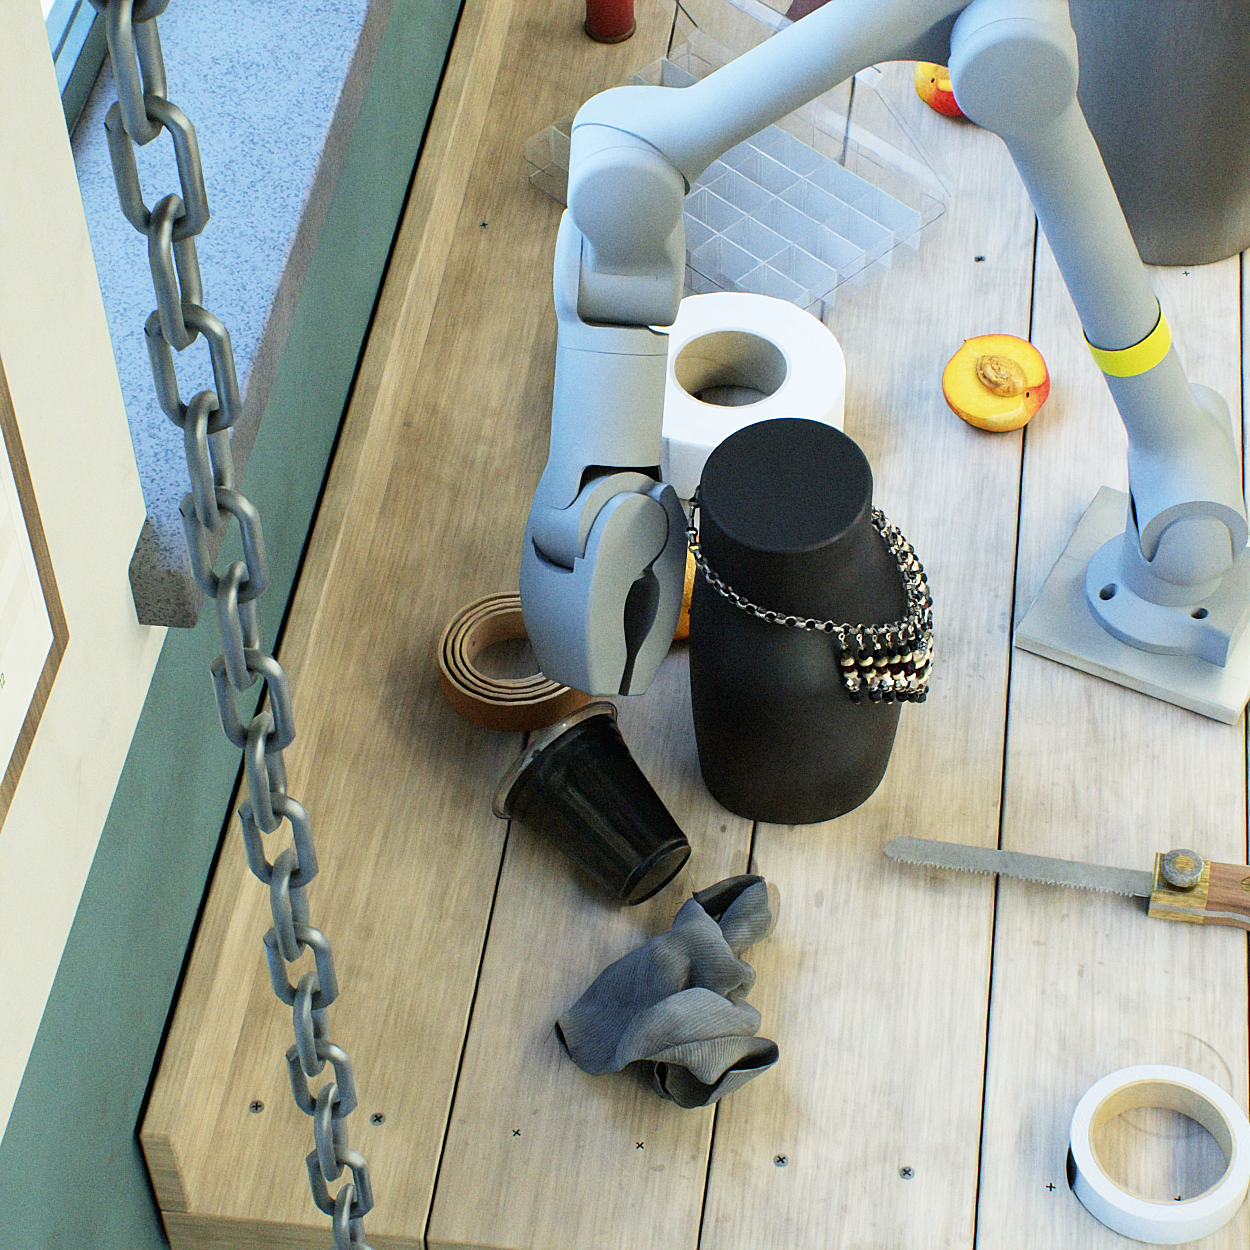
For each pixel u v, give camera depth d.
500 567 1.922
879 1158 1.611
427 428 2.013
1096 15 1.981
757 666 1.657
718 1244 1.577
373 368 1.944
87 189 1.654
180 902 1.608
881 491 1.962
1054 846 1.755
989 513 1.946
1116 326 1.677
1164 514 1.746
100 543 1.401
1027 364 1.994
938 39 1.564
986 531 1.935
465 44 2.184
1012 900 1.729
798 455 1.661
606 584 1.669
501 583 1.912
